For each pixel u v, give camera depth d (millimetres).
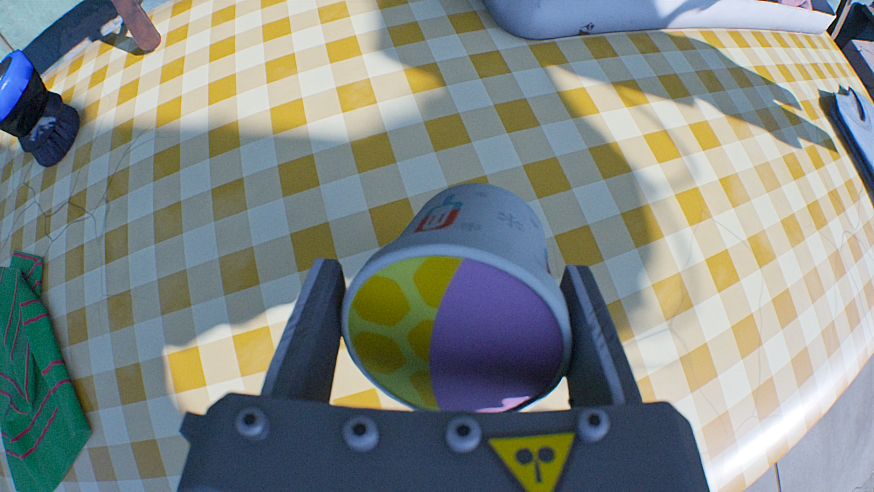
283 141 255
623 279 235
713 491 191
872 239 260
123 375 198
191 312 215
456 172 253
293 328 102
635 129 272
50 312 204
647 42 307
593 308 112
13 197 232
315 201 242
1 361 181
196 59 280
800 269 244
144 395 195
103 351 201
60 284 212
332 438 66
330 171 249
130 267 221
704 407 210
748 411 208
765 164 273
